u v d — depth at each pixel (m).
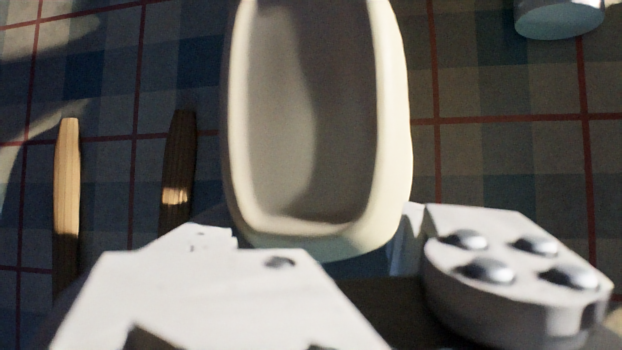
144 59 0.270
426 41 0.227
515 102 0.213
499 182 0.211
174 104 0.261
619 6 0.204
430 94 0.224
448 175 0.218
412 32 0.229
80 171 0.272
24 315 0.274
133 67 0.272
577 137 0.204
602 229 0.197
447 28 0.225
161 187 0.247
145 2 0.275
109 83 0.275
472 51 0.221
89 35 0.284
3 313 0.279
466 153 0.217
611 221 0.196
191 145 0.251
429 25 0.227
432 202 0.219
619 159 0.198
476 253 0.052
